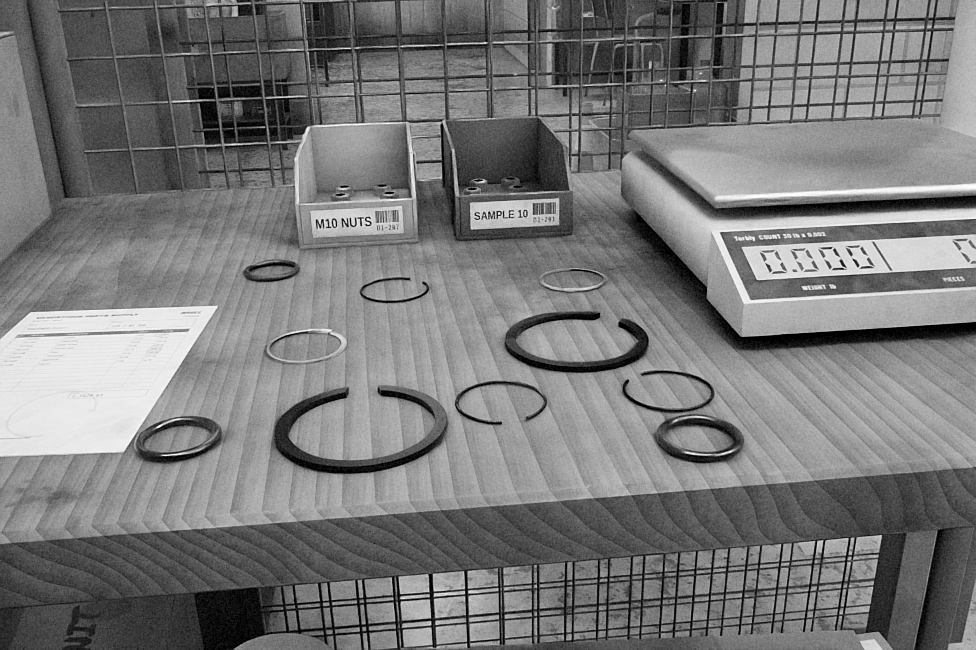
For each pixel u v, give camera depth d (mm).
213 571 451
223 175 5050
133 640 947
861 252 626
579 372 580
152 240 863
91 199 1011
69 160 1054
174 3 1069
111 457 497
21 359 617
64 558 440
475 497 455
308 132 942
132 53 1240
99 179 1298
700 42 7622
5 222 822
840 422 514
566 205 837
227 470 482
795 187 666
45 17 995
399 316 675
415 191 823
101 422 533
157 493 463
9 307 710
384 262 789
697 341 621
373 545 455
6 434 522
